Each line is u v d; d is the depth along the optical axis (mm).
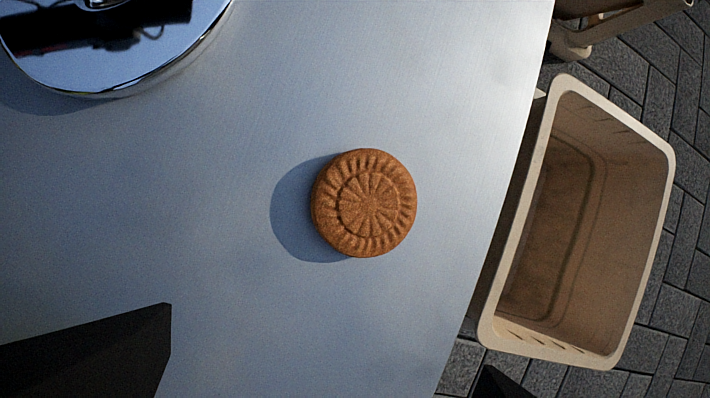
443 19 222
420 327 228
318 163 211
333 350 218
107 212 189
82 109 183
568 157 618
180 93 194
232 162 202
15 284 178
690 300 1000
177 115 195
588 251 553
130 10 169
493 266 435
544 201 664
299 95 207
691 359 1028
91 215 187
